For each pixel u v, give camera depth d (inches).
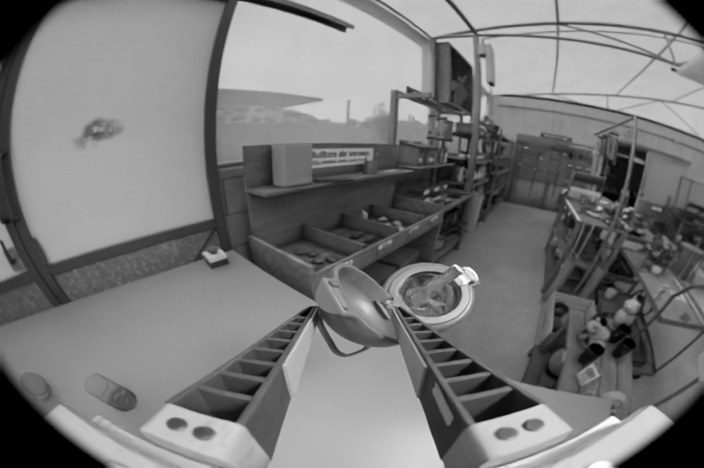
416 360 2.55
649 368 15.97
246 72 33.52
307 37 38.00
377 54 56.07
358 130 62.75
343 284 6.15
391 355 16.91
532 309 57.71
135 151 22.10
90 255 19.12
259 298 23.83
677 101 54.55
